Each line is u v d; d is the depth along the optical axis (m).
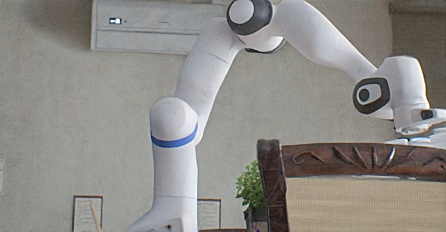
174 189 3.093
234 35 3.200
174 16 7.452
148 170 7.397
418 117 2.887
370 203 2.442
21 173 7.287
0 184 7.250
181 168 3.107
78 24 7.565
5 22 7.505
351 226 2.435
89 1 7.612
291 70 7.681
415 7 7.841
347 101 7.680
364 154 2.436
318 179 2.430
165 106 3.078
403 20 7.856
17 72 7.437
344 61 3.119
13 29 7.501
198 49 3.184
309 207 2.425
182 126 3.077
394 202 2.448
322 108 7.646
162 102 3.089
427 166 2.448
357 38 7.795
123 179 7.362
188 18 7.461
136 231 3.046
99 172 7.353
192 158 3.128
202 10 7.489
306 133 7.591
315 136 7.595
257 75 7.642
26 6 7.548
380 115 2.985
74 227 7.239
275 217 2.422
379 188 2.445
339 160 2.425
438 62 7.812
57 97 7.432
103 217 7.288
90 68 7.506
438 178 2.456
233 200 7.422
